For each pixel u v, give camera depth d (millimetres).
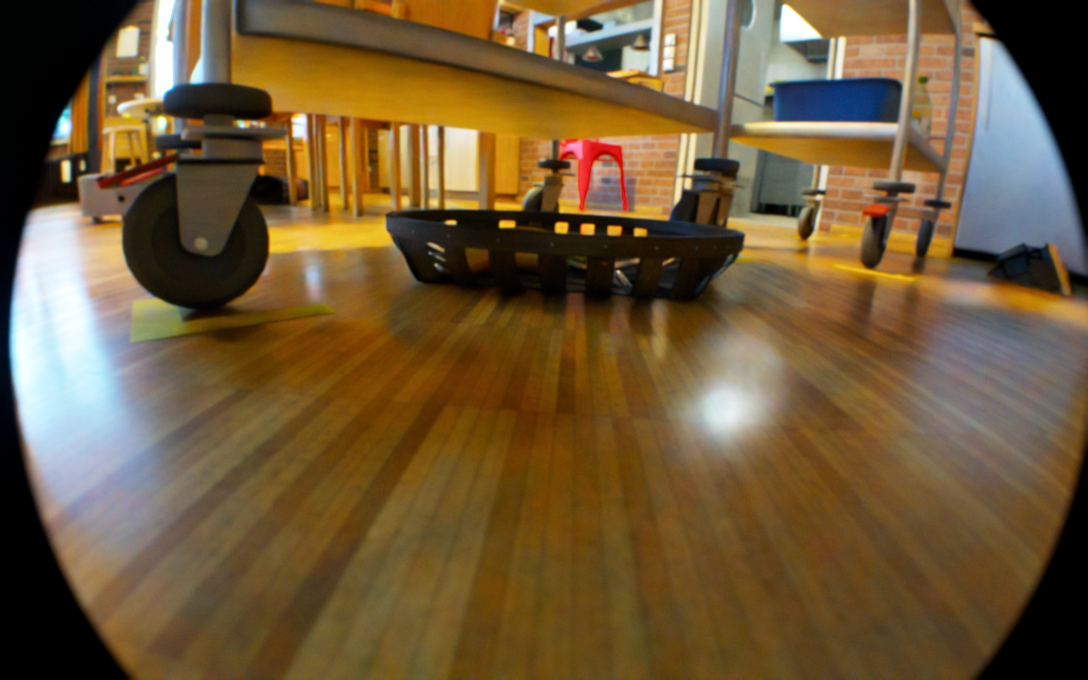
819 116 1113
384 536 154
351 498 172
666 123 798
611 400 268
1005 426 253
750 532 165
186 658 101
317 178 2240
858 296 641
